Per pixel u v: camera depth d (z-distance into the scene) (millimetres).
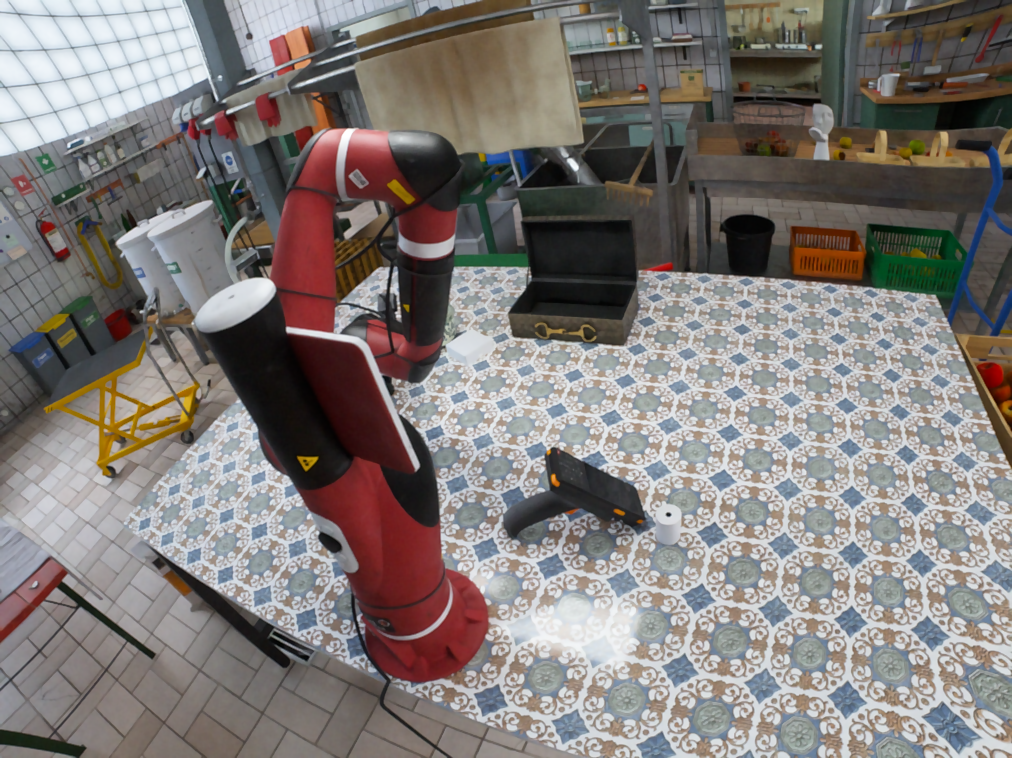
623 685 664
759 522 819
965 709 506
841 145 2224
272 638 1768
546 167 2732
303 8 4728
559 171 2693
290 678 1603
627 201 2399
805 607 677
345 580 907
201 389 3050
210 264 3062
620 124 2832
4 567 1194
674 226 2391
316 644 807
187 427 2799
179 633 1803
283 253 688
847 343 1109
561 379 1234
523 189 2563
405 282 836
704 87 3634
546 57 1488
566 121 1616
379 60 1684
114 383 2828
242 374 449
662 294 1435
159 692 1587
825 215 3484
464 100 1687
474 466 1073
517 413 1173
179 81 4951
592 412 1125
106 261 4489
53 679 1682
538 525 924
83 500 2633
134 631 1829
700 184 2223
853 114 3555
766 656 639
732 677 630
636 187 2248
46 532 2455
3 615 1053
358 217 5530
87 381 2437
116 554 2220
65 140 3858
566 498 814
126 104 4433
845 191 1944
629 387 1162
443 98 1703
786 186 2058
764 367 1114
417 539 629
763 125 2457
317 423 511
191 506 1142
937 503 730
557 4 1489
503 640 762
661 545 835
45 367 3656
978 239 1423
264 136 2278
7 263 3523
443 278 837
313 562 952
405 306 873
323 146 676
